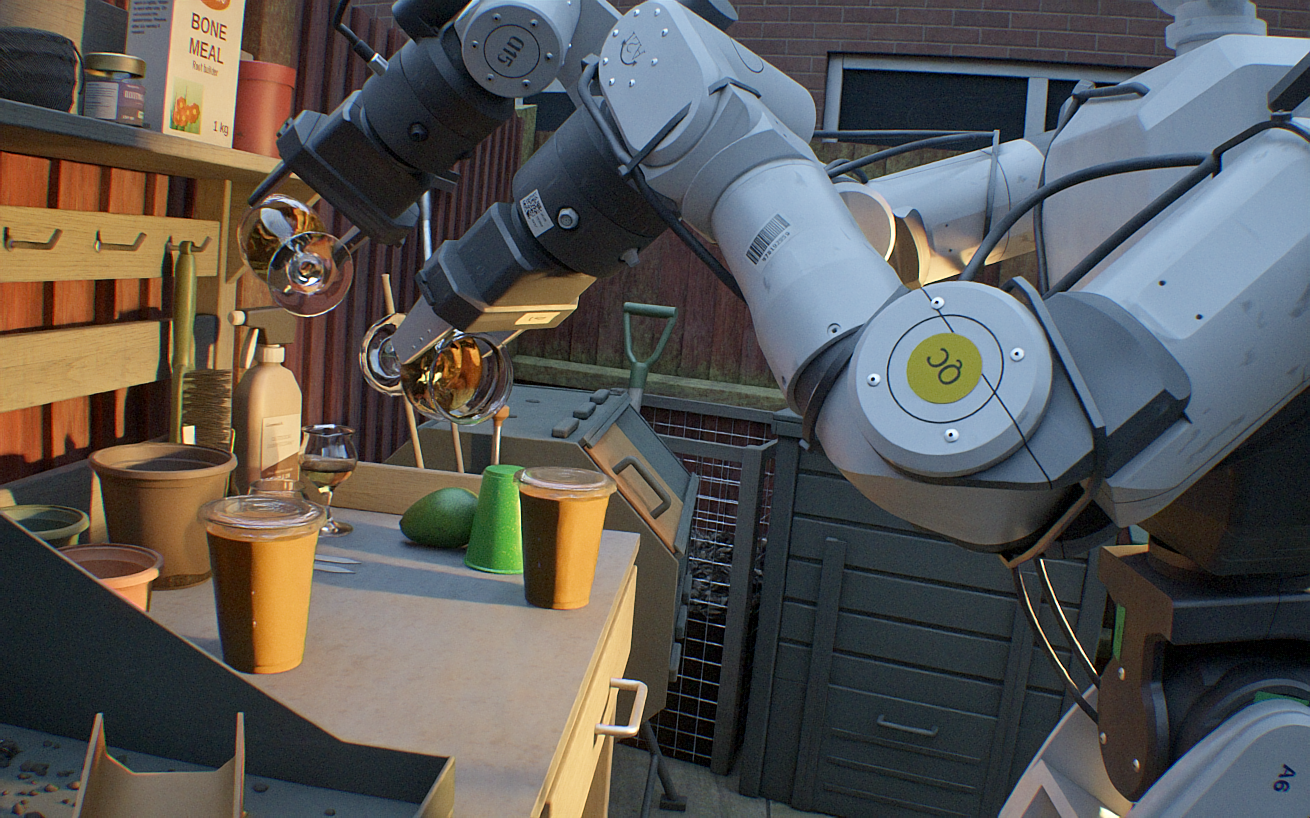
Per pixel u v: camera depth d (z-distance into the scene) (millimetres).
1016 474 359
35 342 893
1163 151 509
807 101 588
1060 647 2084
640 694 992
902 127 4288
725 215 496
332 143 707
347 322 1962
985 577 2125
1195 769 569
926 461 367
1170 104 508
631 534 1289
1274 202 363
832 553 2226
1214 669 605
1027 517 423
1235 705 578
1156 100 518
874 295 440
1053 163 677
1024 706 2113
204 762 600
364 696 745
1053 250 686
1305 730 554
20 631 598
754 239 477
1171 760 605
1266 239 360
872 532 2209
